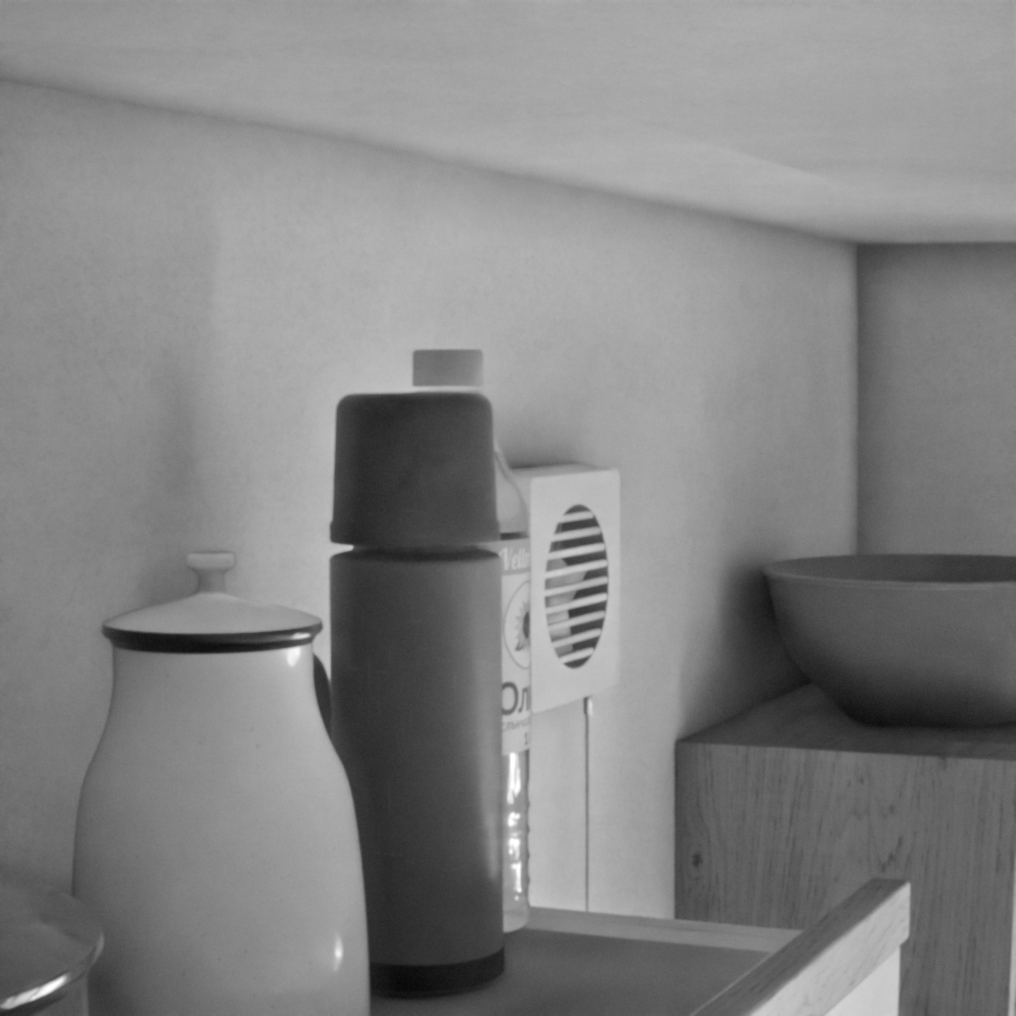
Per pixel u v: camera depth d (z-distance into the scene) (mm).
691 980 988
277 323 1120
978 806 1563
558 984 981
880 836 1595
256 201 1098
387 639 951
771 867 1631
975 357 2045
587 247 1486
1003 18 759
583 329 1482
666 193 1518
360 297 1199
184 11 747
